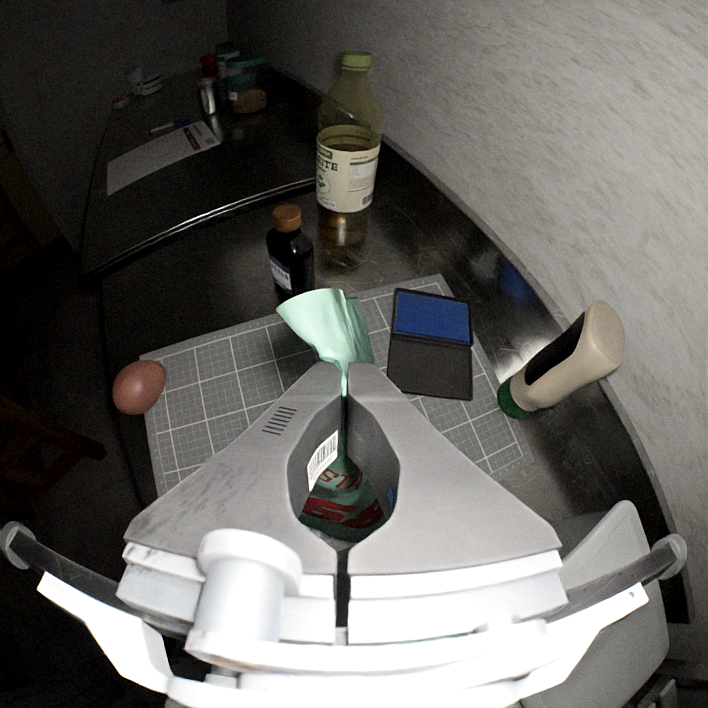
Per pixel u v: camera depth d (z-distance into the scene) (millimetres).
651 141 154
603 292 289
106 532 945
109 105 916
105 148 651
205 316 423
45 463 1007
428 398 395
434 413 388
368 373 110
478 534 54
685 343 206
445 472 70
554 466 368
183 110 740
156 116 732
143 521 50
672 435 242
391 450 78
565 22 140
